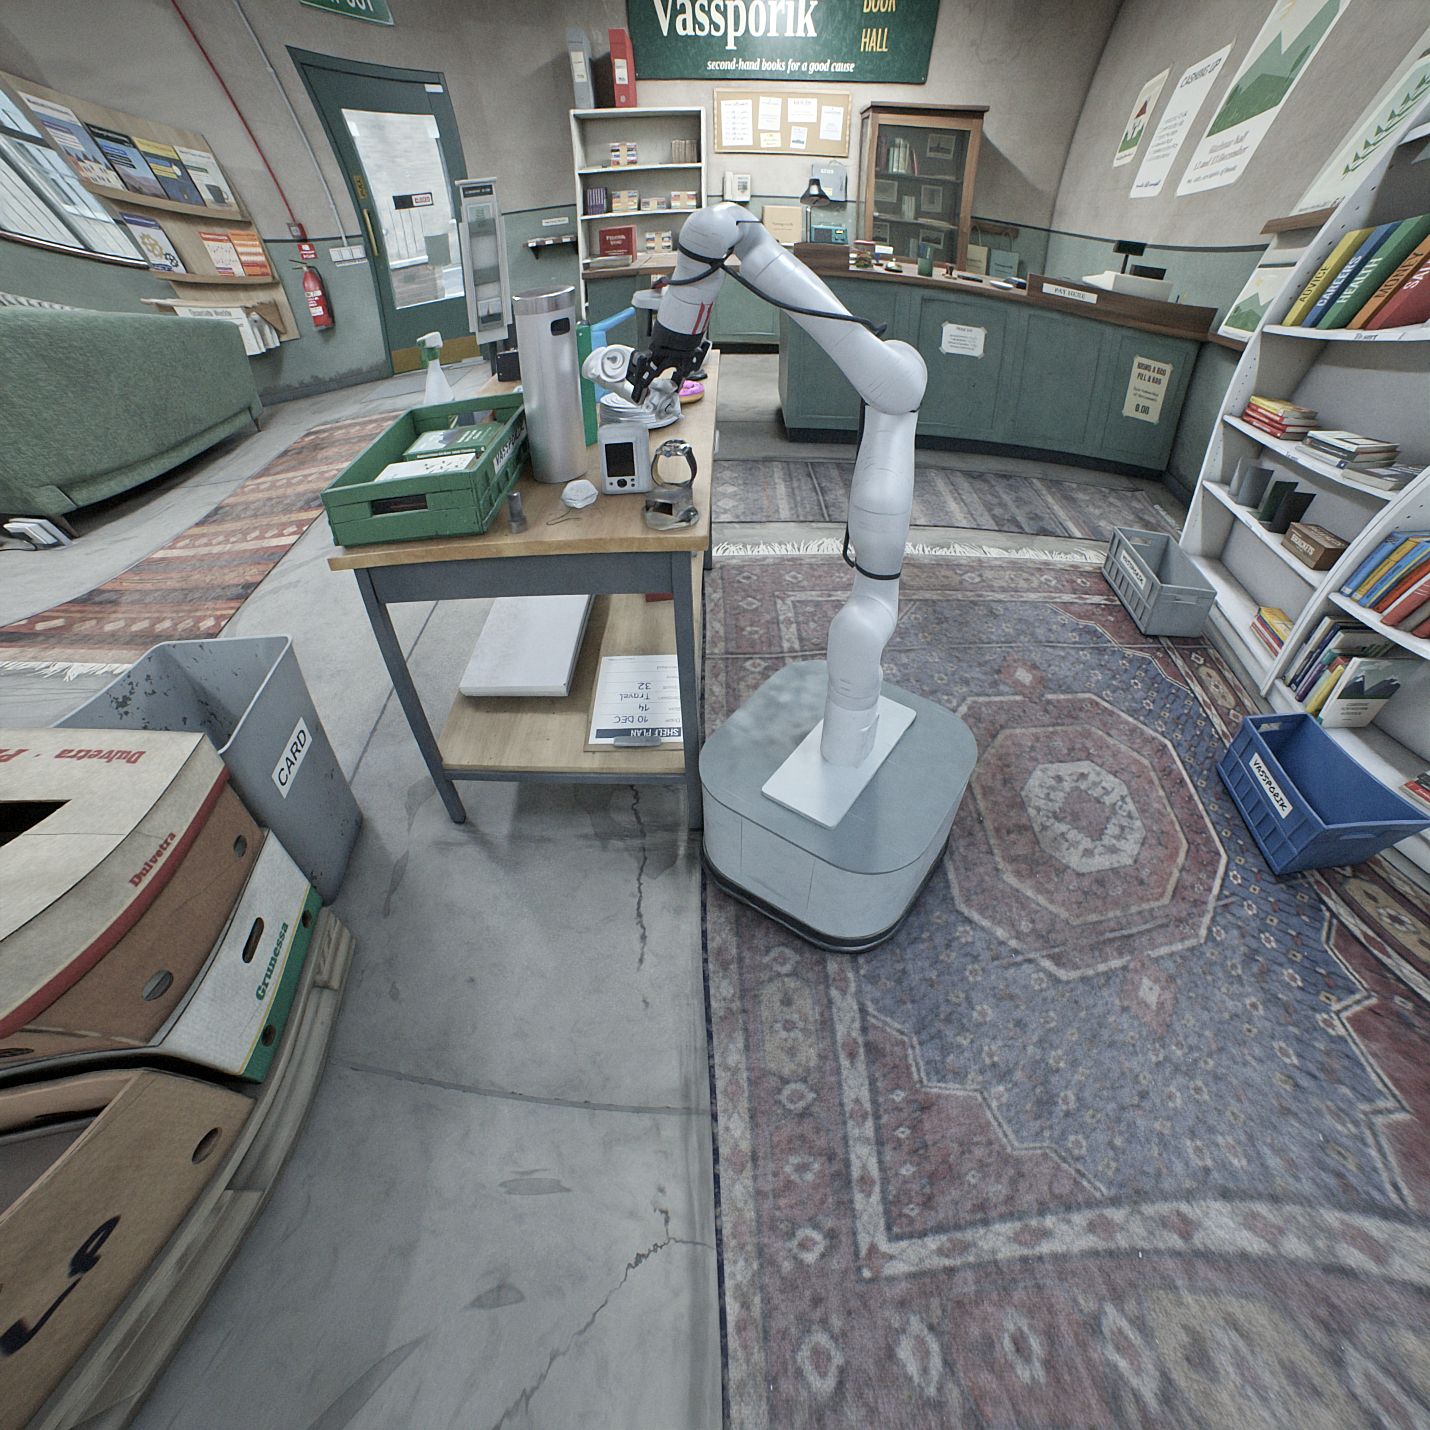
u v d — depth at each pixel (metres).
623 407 1.297
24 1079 0.768
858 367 0.794
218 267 3.996
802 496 2.759
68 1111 0.855
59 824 0.705
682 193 3.765
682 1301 0.810
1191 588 1.967
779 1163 0.992
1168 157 2.809
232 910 0.887
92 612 2.279
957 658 2.001
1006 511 2.739
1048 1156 0.954
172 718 1.235
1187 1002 1.148
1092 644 2.068
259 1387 0.776
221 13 3.343
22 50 3.551
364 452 1.058
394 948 1.286
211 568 2.535
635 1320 0.793
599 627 1.774
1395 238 1.489
